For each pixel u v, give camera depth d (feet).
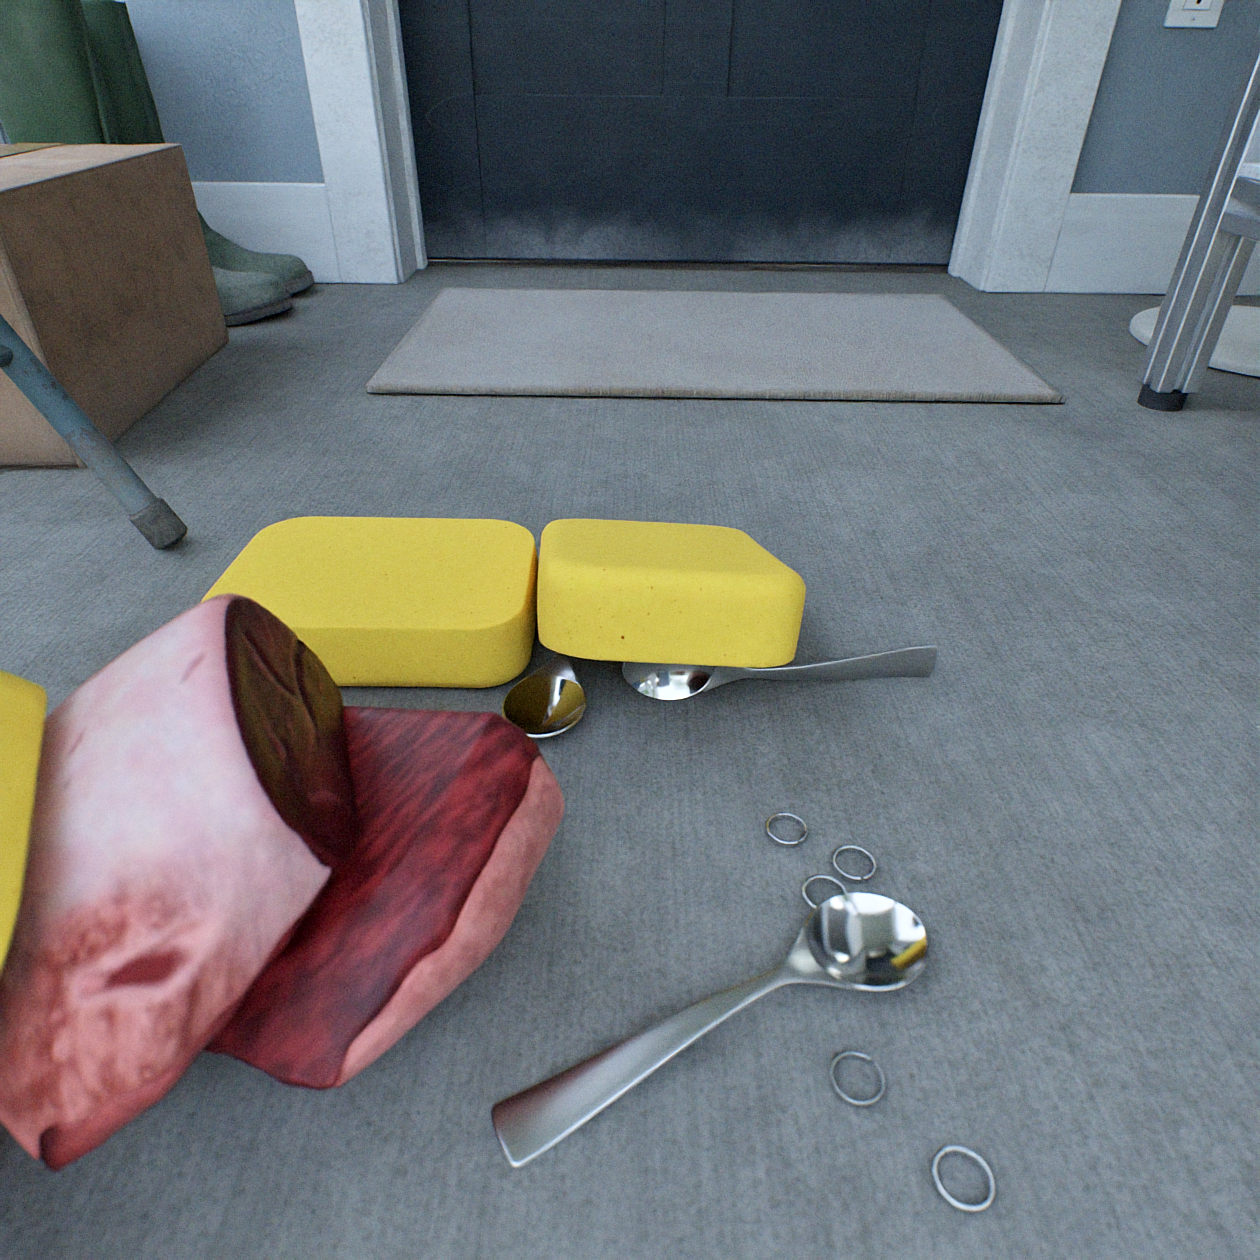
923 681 1.703
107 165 2.657
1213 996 1.142
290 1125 0.995
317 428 2.780
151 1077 0.763
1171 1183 0.953
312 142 4.114
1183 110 3.990
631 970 1.165
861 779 1.474
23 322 2.256
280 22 3.851
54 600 1.916
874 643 1.810
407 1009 0.903
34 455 2.458
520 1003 1.124
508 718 1.549
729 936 1.211
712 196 4.620
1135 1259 0.893
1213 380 3.275
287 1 3.807
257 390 3.075
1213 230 2.672
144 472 2.486
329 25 3.808
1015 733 1.576
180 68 3.954
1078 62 3.845
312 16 3.791
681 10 4.166
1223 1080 1.049
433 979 0.919
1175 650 1.799
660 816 1.398
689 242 4.750
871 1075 1.050
